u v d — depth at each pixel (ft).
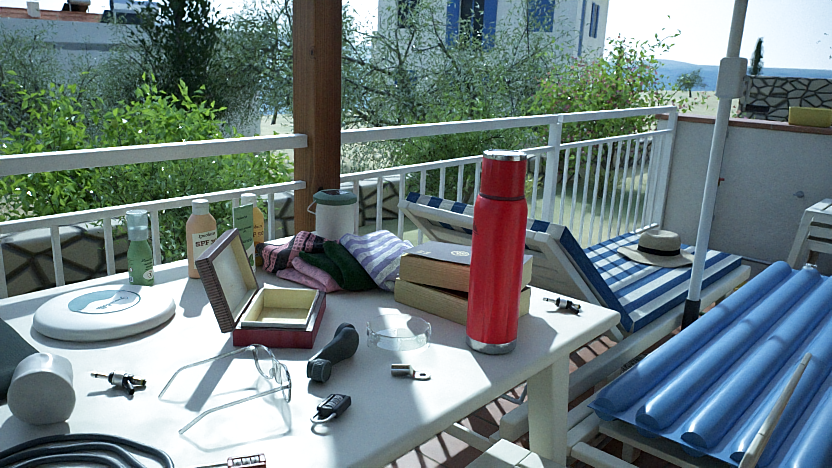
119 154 4.888
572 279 5.963
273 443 2.674
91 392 3.007
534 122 8.942
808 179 11.349
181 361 3.334
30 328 3.645
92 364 3.267
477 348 3.556
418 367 3.370
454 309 3.940
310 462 2.560
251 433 2.737
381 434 2.767
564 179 10.002
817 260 11.467
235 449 2.624
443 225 6.707
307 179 6.268
